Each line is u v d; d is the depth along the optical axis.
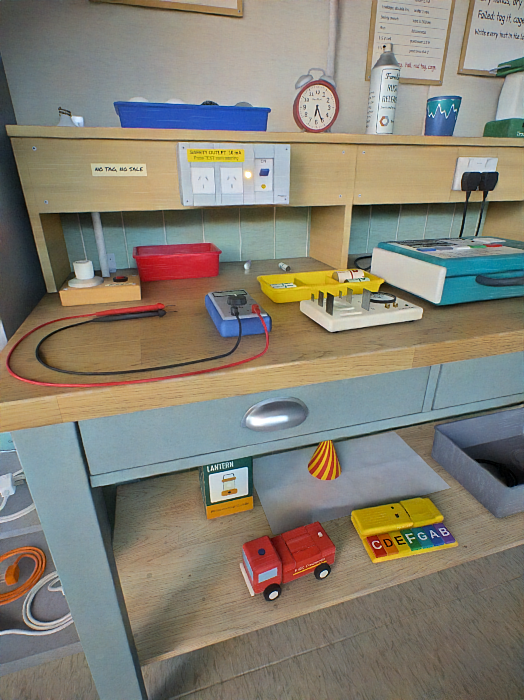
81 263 0.710
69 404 0.425
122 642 0.650
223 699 0.894
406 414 0.633
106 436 0.491
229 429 0.542
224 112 0.763
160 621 0.825
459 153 0.921
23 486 0.876
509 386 0.679
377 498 1.135
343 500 1.129
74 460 0.487
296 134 0.789
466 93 1.073
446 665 0.953
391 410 0.619
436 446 1.267
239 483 1.049
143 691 0.754
